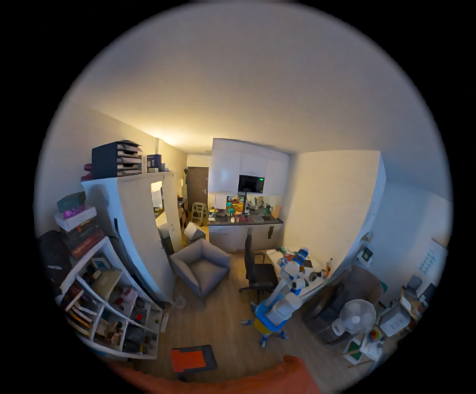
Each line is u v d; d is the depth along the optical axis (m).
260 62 0.230
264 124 0.993
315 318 0.714
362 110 0.253
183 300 1.102
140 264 0.649
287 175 2.305
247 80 0.378
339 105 0.343
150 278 0.723
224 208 2.836
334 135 0.748
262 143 1.746
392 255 0.669
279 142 1.518
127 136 0.685
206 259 1.575
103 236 0.342
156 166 0.959
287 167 2.230
